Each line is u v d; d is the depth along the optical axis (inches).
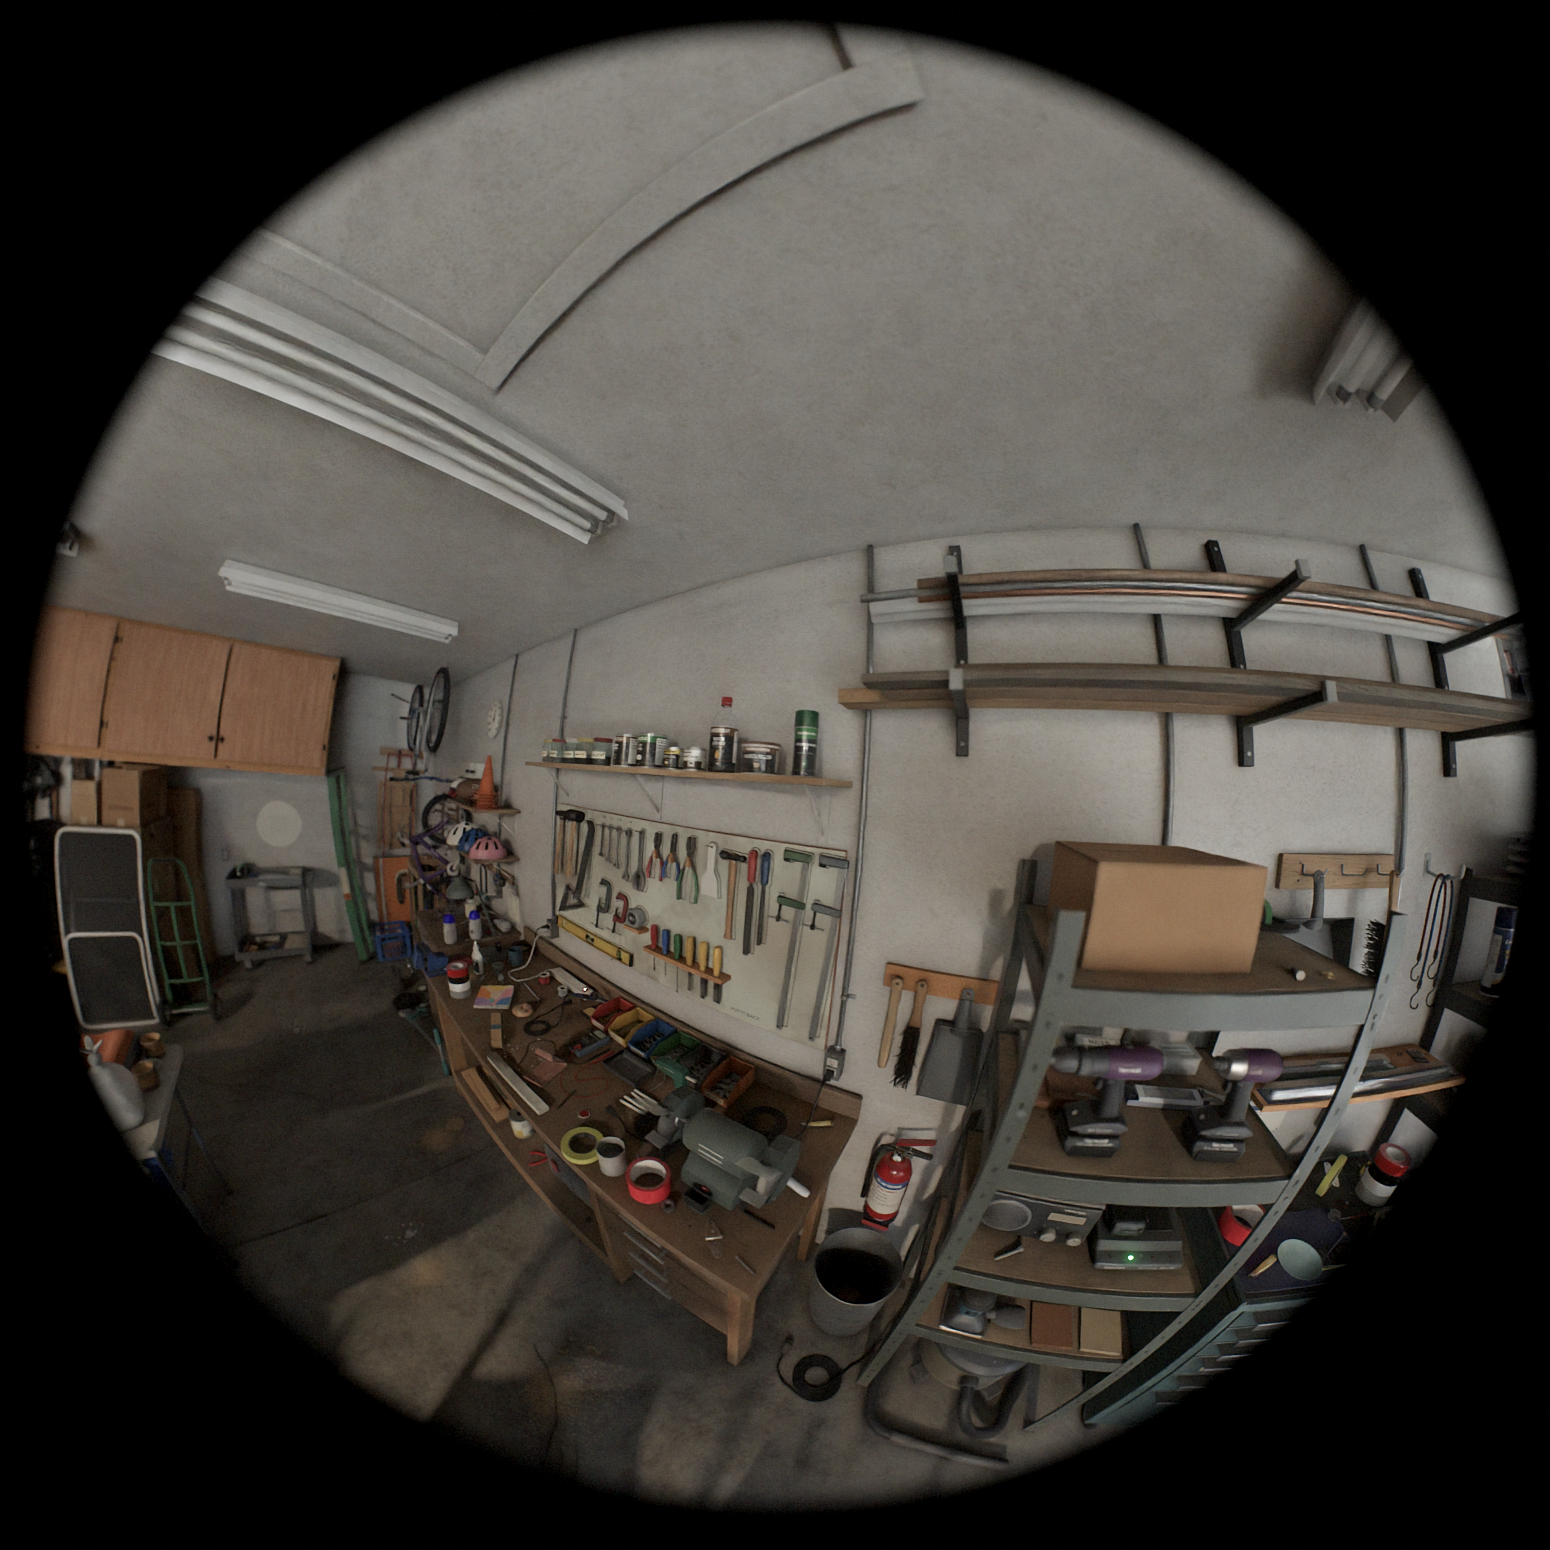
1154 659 27.41
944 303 12.91
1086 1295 8.56
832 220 8.80
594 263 10.29
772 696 48.43
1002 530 34.97
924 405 21.51
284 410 10.49
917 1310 13.88
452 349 13.16
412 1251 17.72
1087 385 15.36
